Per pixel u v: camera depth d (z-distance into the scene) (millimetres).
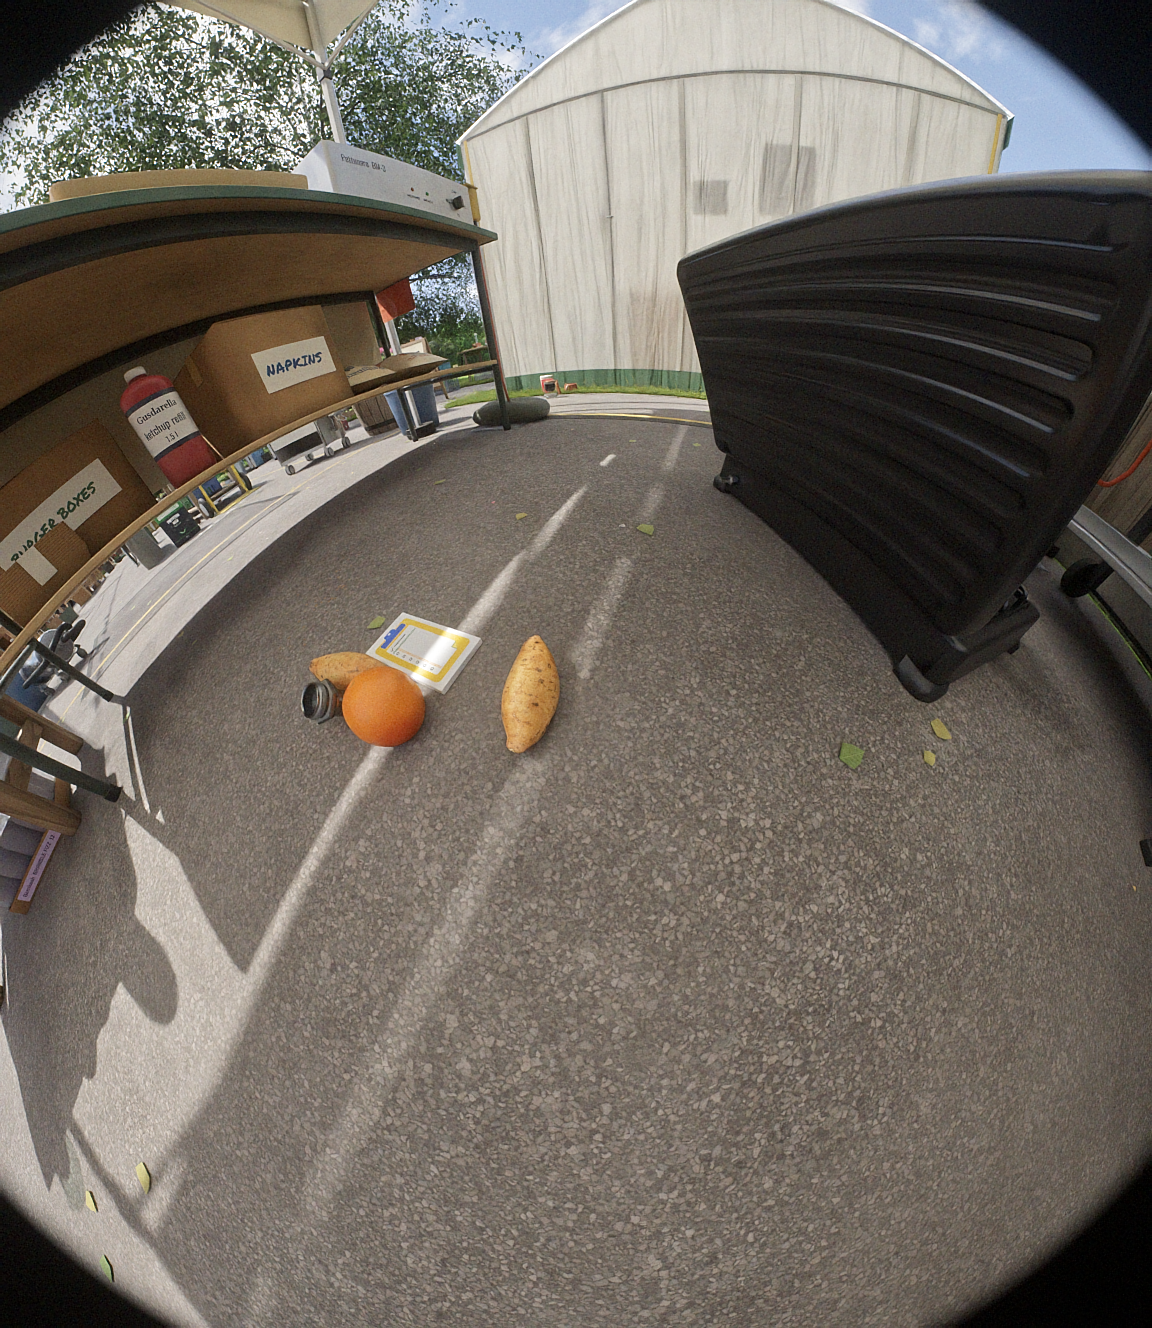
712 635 350
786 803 225
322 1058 109
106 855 180
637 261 1098
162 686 412
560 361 1813
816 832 204
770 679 305
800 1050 100
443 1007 151
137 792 256
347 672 310
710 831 224
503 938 187
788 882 185
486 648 371
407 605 441
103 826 208
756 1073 98
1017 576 109
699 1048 120
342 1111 81
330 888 208
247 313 417
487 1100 104
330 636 422
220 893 189
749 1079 96
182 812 244
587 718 302
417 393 1294
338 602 476
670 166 567
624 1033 135
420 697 286
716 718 286
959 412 100
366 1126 76
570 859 224
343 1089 95
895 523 217
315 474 1372
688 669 325
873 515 246
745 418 386
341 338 778
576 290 1353
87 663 620
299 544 694
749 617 362
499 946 183
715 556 445
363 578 511
